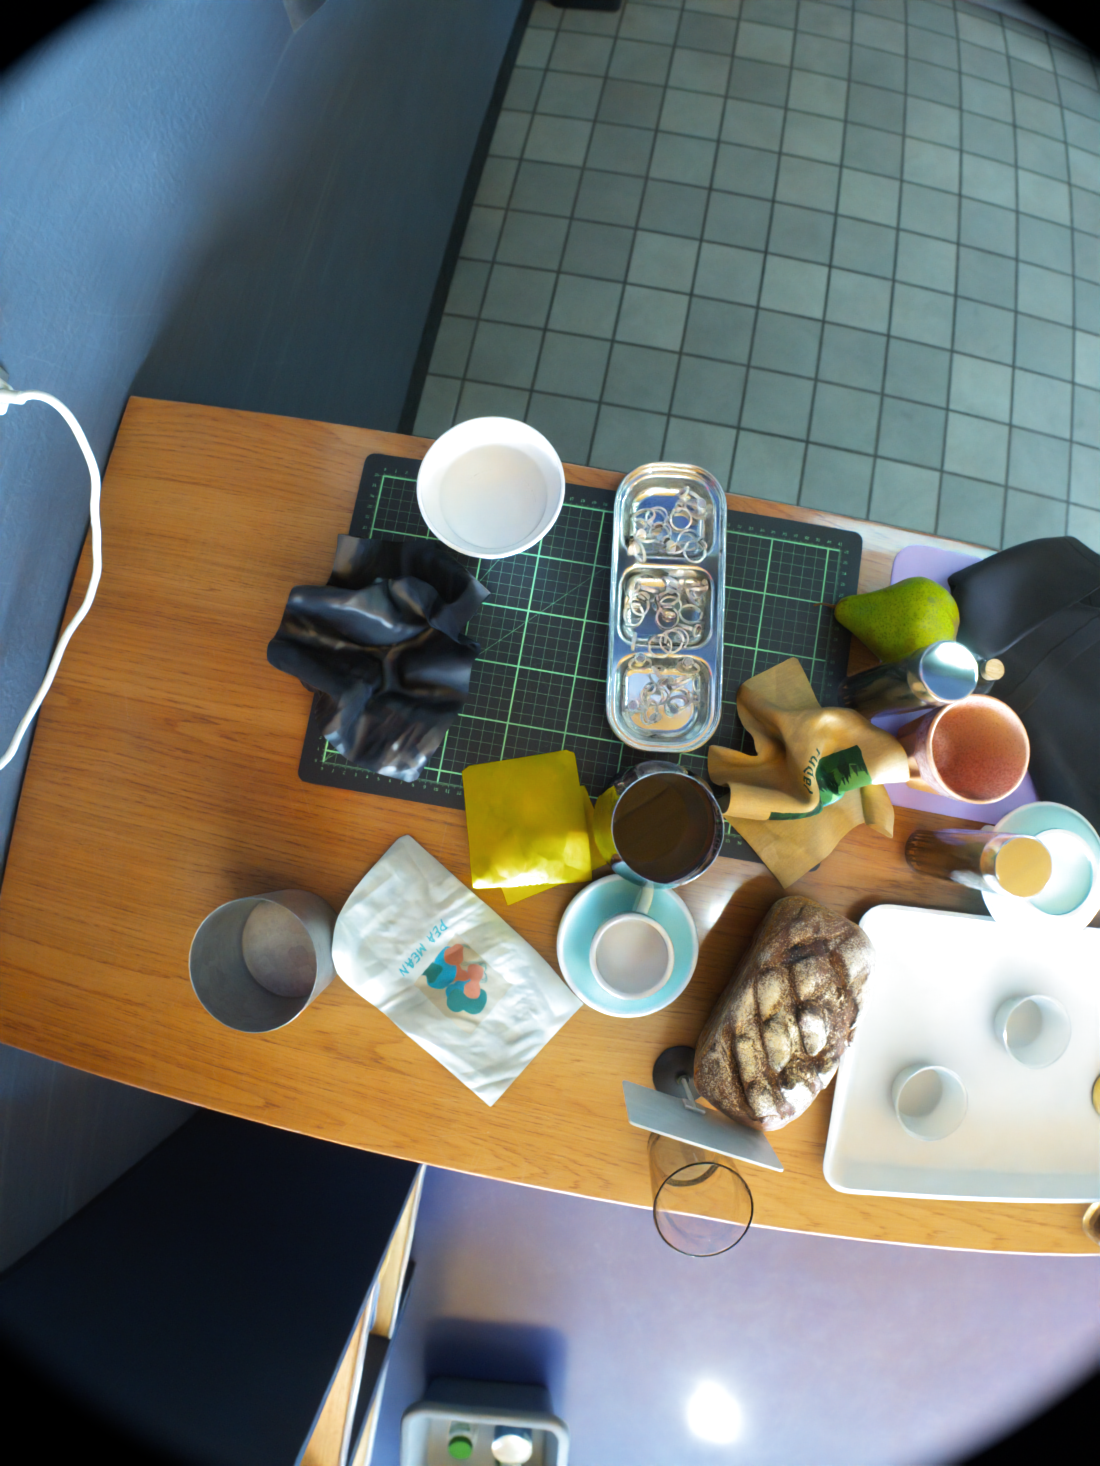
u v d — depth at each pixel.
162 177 0.633
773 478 1.582
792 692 0.617
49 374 0.567
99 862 0.622
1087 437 1.584
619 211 1.660
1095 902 0.550
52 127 0.483
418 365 1.545
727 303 1.629
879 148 1.674
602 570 0.640
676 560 0.622
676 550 0.640
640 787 0.569
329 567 0.647
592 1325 1.399
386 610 0.590
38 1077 0.714
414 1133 0.594
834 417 1.595
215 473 0.659
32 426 0.563
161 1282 0.728
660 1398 1.377
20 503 0.571
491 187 1.673
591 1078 0.597
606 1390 1.381
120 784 0.629
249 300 0.847
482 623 0.637
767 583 0.636
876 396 1.600
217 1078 0.601
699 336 1.621
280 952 0.610
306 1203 0.957
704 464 1.588
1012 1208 0.577
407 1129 0.595
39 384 0.559
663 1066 0.593
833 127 1.682
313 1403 0.614
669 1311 1.399
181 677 0.639
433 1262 1.418
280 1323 0.716
